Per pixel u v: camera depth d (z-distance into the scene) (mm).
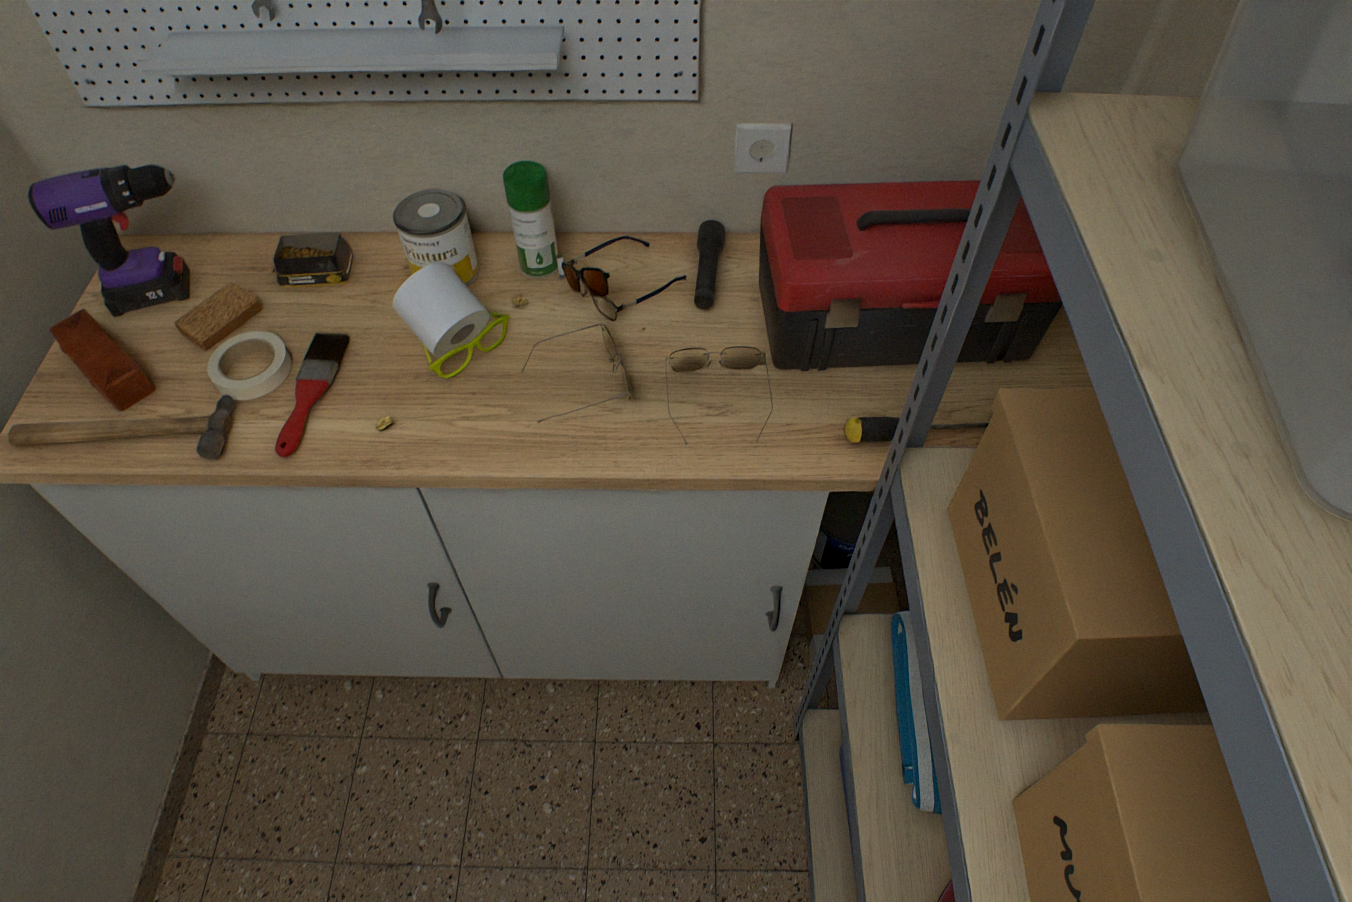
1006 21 1111
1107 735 586
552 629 1562
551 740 1774
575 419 1171
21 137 1249
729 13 1110
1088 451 732
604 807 1694
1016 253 1108
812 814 1592
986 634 822
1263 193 551
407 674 1757
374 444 1145
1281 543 392
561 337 1262
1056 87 620
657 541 1295
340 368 1226
